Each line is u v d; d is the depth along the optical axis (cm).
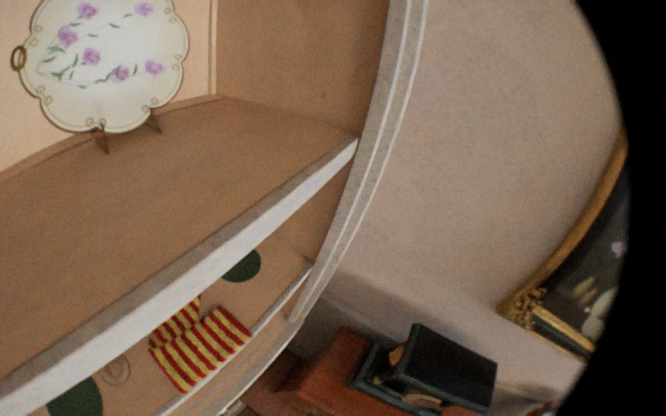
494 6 11.9
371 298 59.0
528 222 21.2
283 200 15.1
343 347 62.4
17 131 16.1
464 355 31.1
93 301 7.7
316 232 40.7
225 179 16.6
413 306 49.0
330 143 23.8
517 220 23.2
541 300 16.5
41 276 7.7
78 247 9.9
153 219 12.6
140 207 13.3
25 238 9.3
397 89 22.1
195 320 32.2
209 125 25.8
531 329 18.1
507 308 25.1
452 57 22.6
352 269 59.3
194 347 27.8
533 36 9.1
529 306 19.1
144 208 13.3
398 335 56.6
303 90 29.3
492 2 11.7
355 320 66.6
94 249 10.1
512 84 16.6
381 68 19.8
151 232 11.7
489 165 25.4
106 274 9.0
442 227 36.5
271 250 46.9
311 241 42.7
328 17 21.4
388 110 23.5
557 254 14.8
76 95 15.9
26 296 6.4
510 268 25.8
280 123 27.8
